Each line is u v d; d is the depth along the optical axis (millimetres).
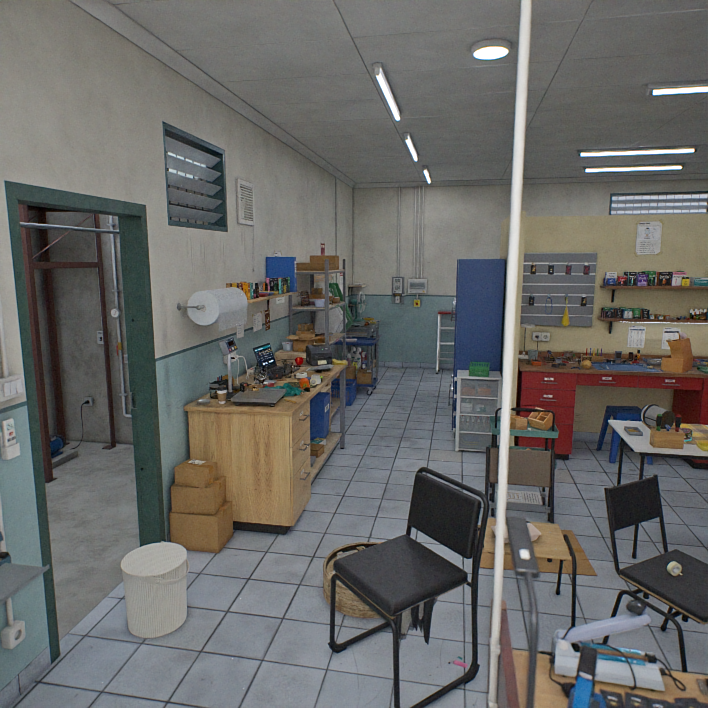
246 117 4508
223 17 2813
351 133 5389
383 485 4471
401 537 2652
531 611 924
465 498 2403
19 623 2268
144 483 3359
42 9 2335
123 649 2604
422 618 2292
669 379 4735
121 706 2276
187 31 2987
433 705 2279
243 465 3637
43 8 2340
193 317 3556
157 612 2665
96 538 3630
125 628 2751
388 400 7152
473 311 5394
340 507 4076
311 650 2594
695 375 4661
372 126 5105
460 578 2339
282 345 5643
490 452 3036
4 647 2232
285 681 2406
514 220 1212
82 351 5391
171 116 3373
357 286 8800
